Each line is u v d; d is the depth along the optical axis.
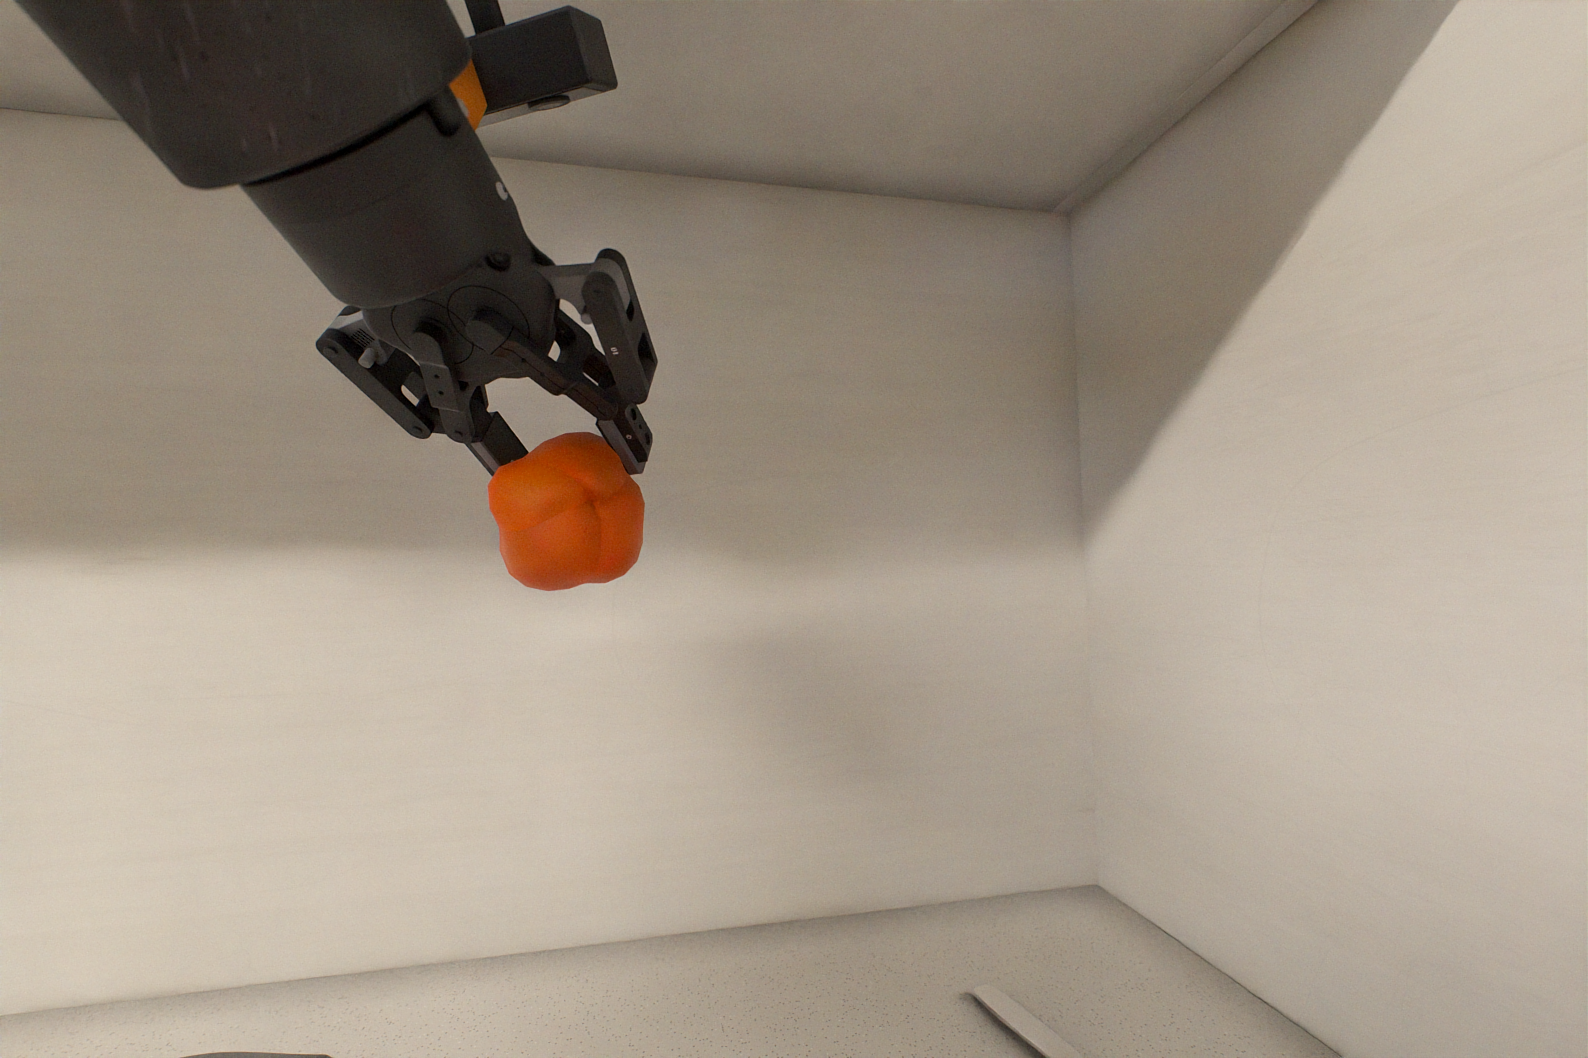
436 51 0.201
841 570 0.535
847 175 0.531
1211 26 0.389
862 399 0.547
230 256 0.464
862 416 0.547
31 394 0.436
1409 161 0.330
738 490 0.523
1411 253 0.329
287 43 0.173
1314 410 0.377
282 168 0.190
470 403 0.325
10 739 0.422
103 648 0.435
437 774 0.469
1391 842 0.338
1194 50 0.407
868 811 0.527
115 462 0.443
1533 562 0.284
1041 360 0.582
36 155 0.445
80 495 0.438
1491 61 0.298
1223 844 0.438
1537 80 0.282
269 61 0.173
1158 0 0.370
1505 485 0.293
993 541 0.562
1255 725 0.415
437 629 0.474
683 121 0.464
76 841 0.426
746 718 0.513
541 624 0.488
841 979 0.433
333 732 0.458
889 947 0.469
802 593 0.528
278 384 0.465
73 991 0.420
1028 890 0.549
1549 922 0.279
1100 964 0.445
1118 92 0.442
